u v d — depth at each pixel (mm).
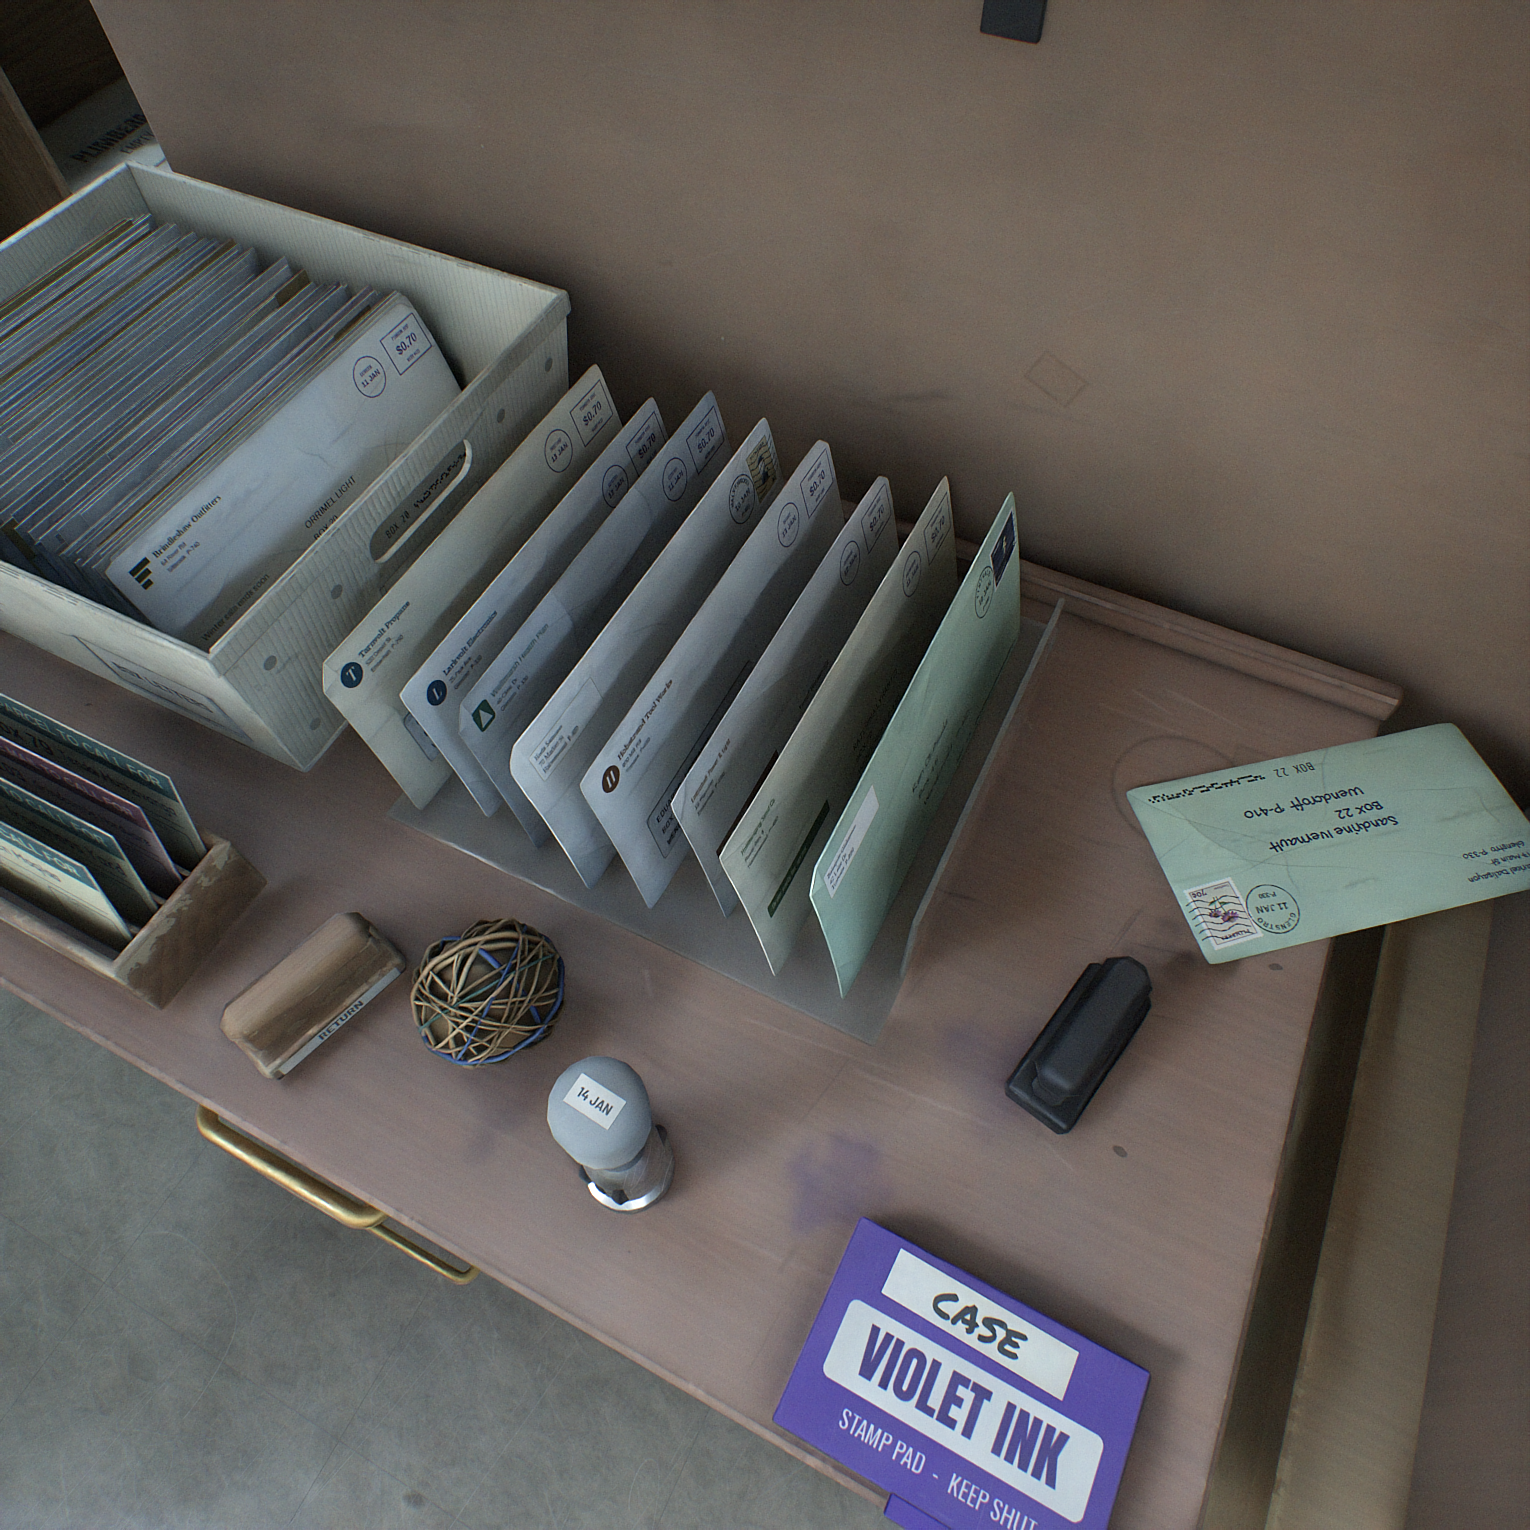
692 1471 995
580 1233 442
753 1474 993
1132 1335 418
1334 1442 457
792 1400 394
